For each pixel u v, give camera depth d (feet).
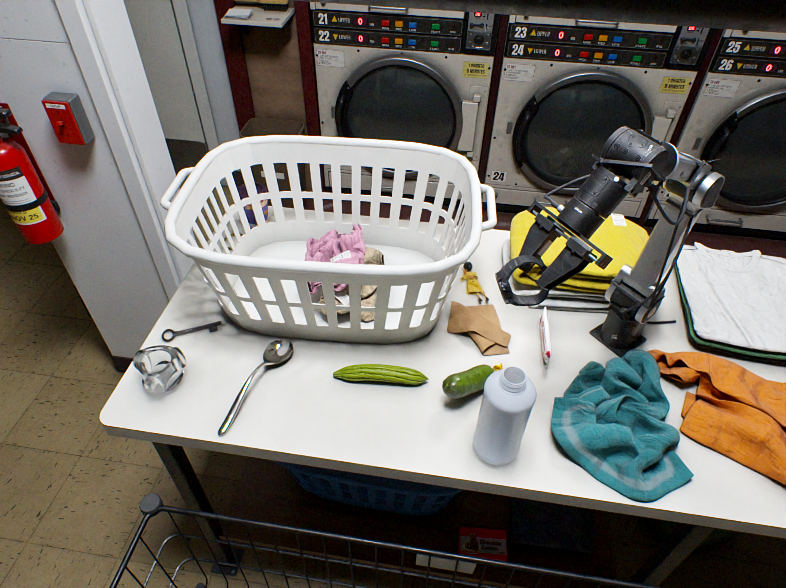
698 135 8.360
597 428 3.272
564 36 7.684
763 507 3.180
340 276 3.374
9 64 4.419
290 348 3.933
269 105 9.145
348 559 4.999
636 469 3.196
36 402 6.955
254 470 5.555
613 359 3.720
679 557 3.903
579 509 5.226
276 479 5.490
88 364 7.391
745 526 3.147
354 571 5.576
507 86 8.294
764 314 4.072
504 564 3.393
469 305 4.308
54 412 6.854
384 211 9.927
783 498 3.221
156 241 5.486
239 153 4.303
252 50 8.545
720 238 9.499
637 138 2.492
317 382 3.766
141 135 4.840
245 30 8.235
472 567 3.521
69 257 5.911
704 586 5.518
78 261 5.933
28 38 4.239
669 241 3.433
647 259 3.575
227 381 3.762
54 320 7.947
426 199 9.934
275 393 3.697
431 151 4.243
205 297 4.332
